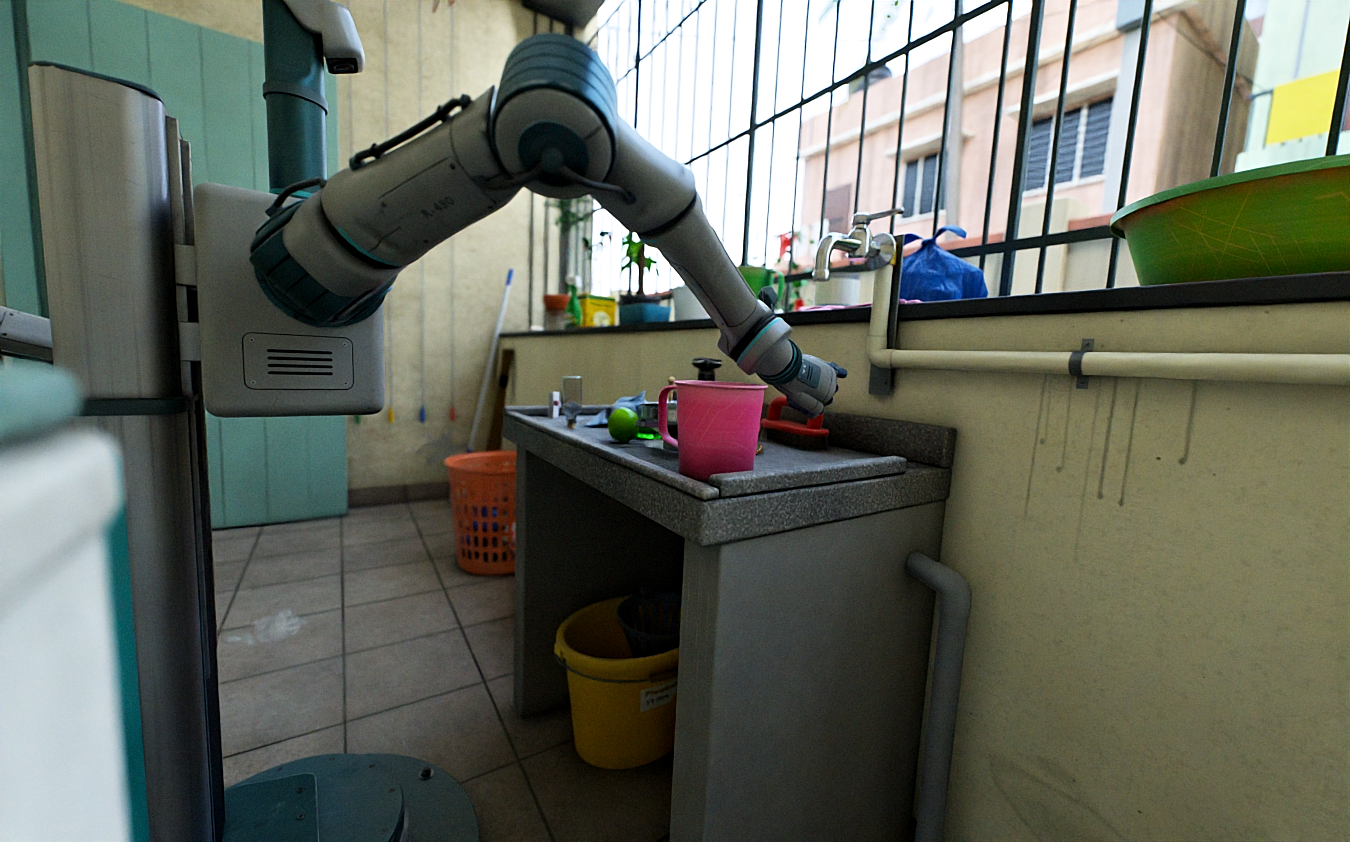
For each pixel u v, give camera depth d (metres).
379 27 2.487
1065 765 0.660
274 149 0.622
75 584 0.125
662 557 1.341
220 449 2.228
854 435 0.885
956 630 0.688
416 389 2.762
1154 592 0.584
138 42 1.956
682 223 0.452
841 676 0.686
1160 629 0.581
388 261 0.465
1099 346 0.622
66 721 0.120
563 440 0.839
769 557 0.583
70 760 0.121
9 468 0.104
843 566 0.660
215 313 0.526
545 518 1.150
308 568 1.918
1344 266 0.528
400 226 0.440
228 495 2.261
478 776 1.015
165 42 1.995
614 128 0.379
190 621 0.578
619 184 0.421
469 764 1.043
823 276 0.741
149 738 0.555
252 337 0.544
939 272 1.011
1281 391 0.502
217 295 0.525
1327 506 0.480
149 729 0.554
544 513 1.147
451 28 2.652
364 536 2.268
